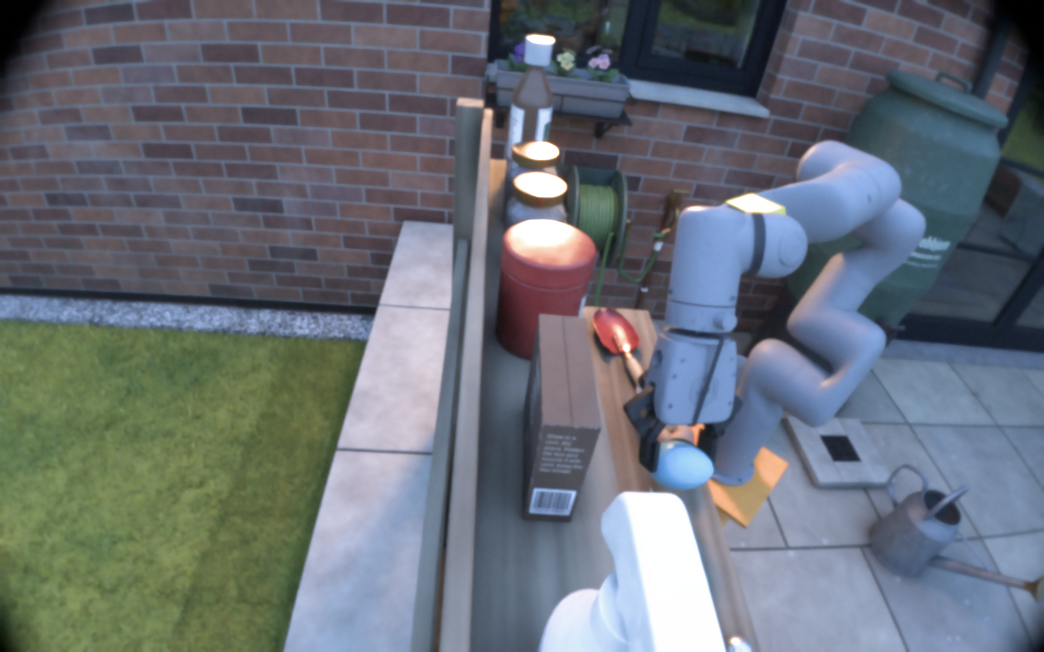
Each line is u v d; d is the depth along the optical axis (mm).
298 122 1870
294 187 2042
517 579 379
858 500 1886
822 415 823
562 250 507
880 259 776
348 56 1726
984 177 1468
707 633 152
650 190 2101
